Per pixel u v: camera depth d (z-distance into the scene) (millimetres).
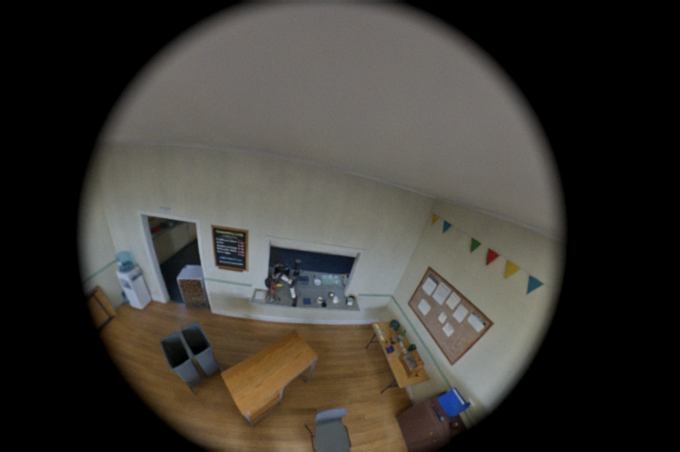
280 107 361
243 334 2622
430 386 1726
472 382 1209
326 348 2748
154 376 1417
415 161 608
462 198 1331
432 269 2284
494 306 1283
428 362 1922
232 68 192
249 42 134
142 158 1601
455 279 1872
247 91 281
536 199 364
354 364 2519
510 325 1056
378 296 3143
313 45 137
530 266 997
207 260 2370
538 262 925
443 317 1907
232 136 914
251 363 1471
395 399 1955
